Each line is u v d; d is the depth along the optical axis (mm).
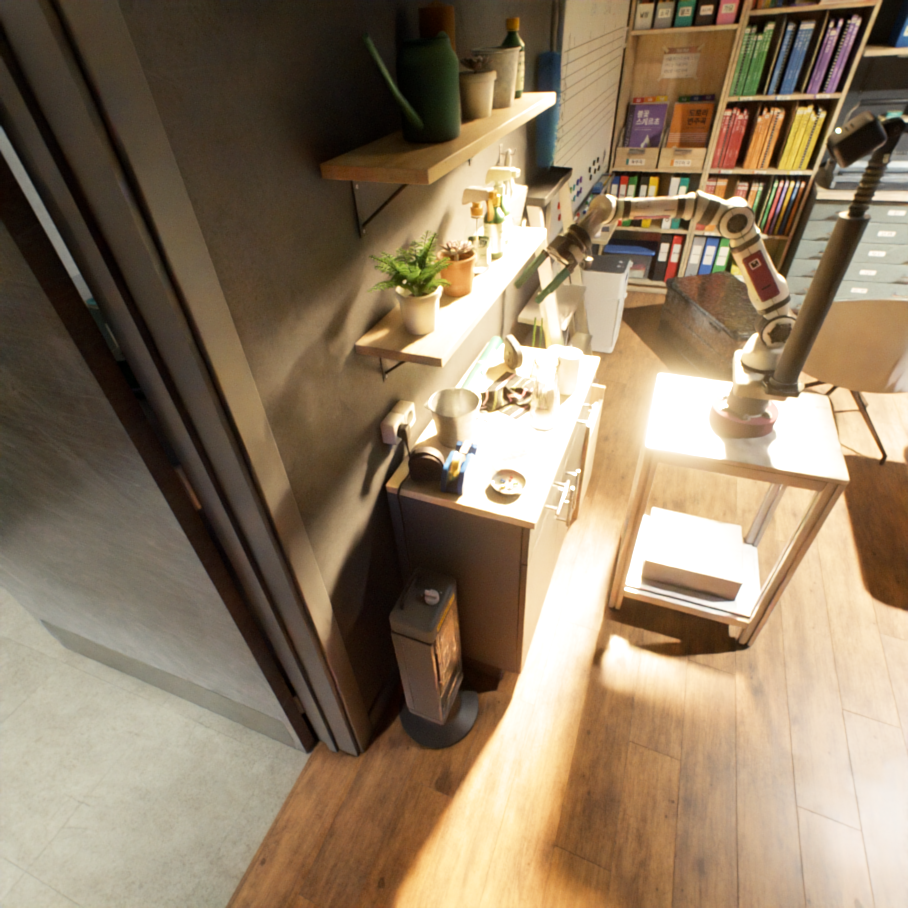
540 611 1850
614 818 1474
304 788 1567
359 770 1594
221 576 1100
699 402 1597
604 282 3102
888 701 1683
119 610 1431
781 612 1927
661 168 3492
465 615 1607
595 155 3022
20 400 895
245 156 749
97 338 760
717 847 1419
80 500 1066
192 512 990
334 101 899
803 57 2980
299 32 798
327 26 850
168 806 1554
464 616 1612
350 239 1019
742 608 1776
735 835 1437
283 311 884
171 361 758
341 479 1175
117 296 696
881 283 3254
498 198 1348
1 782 1634
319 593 1167
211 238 723
